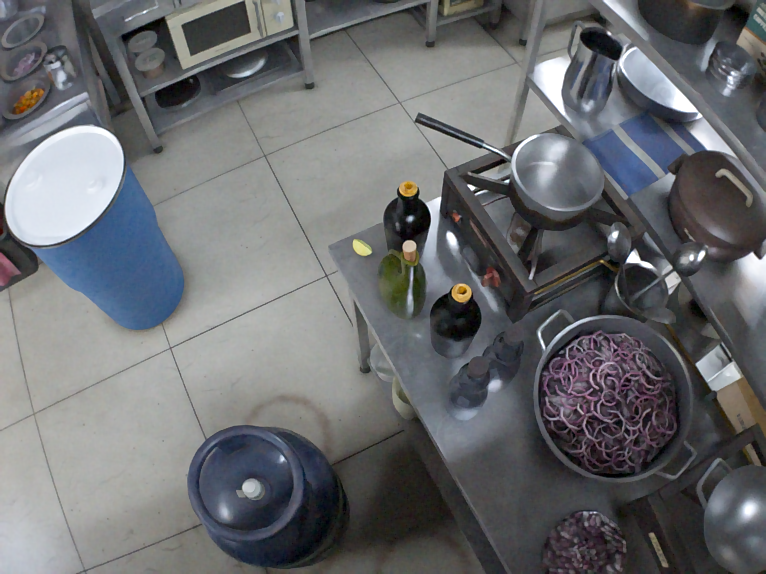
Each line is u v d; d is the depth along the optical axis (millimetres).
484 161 1217
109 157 1507
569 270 1110
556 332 1212
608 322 1080
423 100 2500
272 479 1245
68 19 1665
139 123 2459
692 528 1027
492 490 1074
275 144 2392
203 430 1885
